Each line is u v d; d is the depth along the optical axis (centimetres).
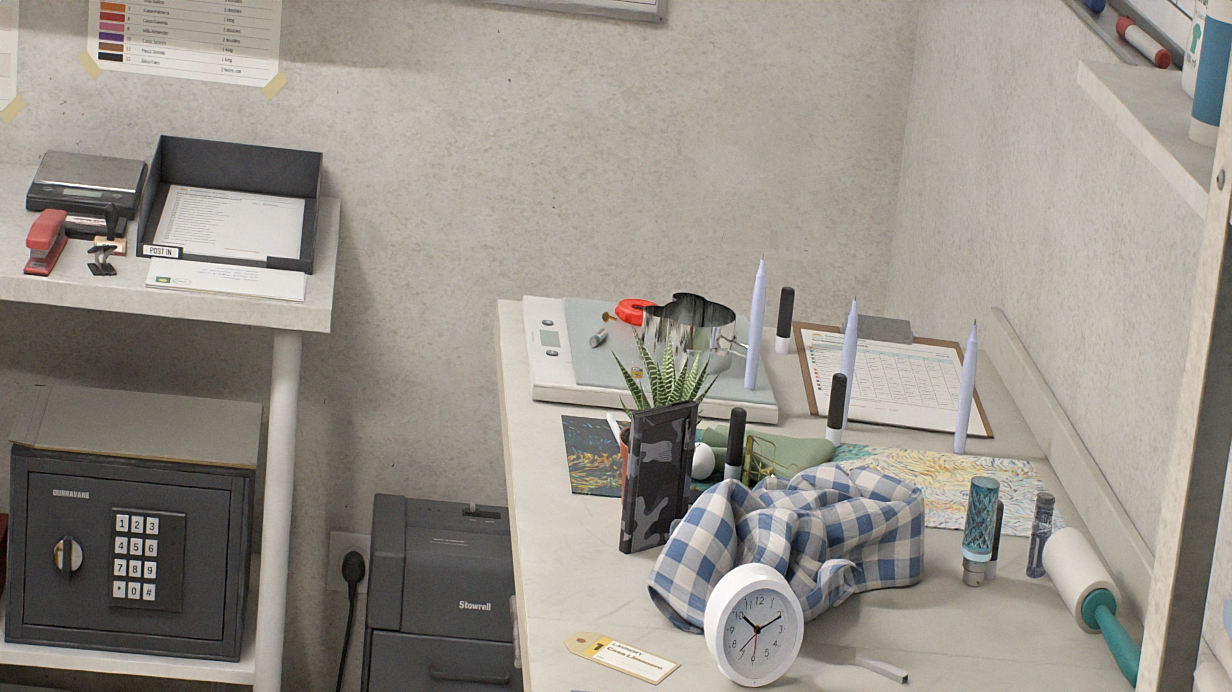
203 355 413.6
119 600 381.8
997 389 333.3
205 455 380.8
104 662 382.4
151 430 386.7
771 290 419.3
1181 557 152.2
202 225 385.9
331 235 391.4
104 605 382.5
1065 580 269.6
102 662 382.4
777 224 416.6
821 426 312.7
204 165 402.9
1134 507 282.9
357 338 415.2
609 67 407.8
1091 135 309.1
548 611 255.8
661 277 417.1
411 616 398.9
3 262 361.1
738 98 410.9
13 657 381.0
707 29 407.7
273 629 377.2
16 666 424.0
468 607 399.3
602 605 258.8
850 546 268.0
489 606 399.6
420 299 414.5
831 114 412.9
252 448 385.6
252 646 392.2
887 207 417.6
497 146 409.4
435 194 410.4
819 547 261.4
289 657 427.8
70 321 410.3
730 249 417.0
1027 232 335.4
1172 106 224.1
